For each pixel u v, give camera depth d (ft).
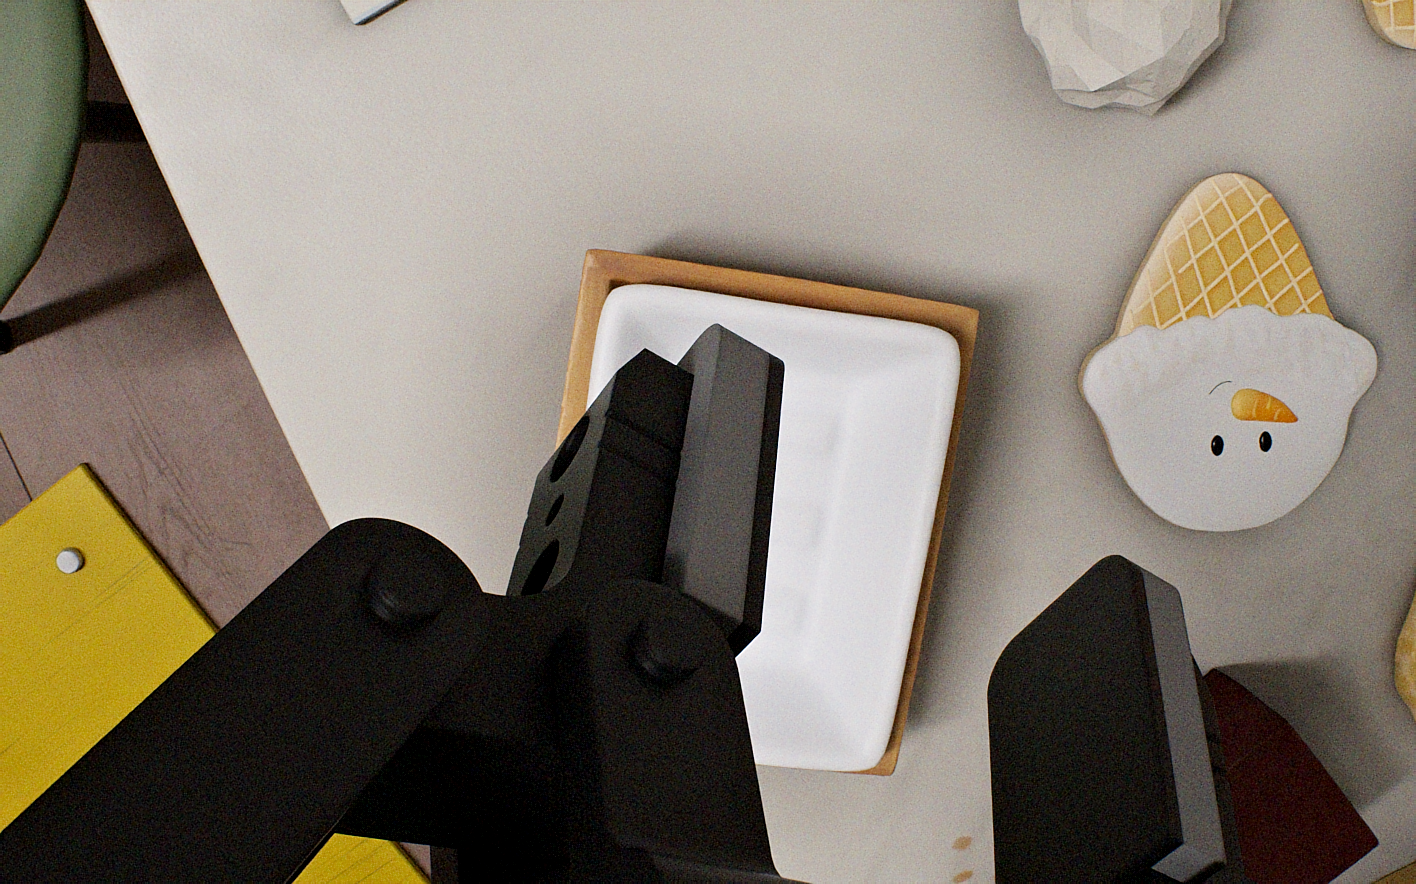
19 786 3.841
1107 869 0.443
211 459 3.802
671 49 1.381
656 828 0.326
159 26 1.329
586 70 1.377
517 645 0.363
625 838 0.319
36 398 3.729
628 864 0.308
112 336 3.726
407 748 0.338
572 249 1.402
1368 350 1.466
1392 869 1.604
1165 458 1.460
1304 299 1.452
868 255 1.431
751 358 0.470
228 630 0.300
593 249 1.285
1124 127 1.437
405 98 1.364
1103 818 0.457
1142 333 1.435
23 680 3.797
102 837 0.257
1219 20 1.298
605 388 0.456
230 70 1.342
